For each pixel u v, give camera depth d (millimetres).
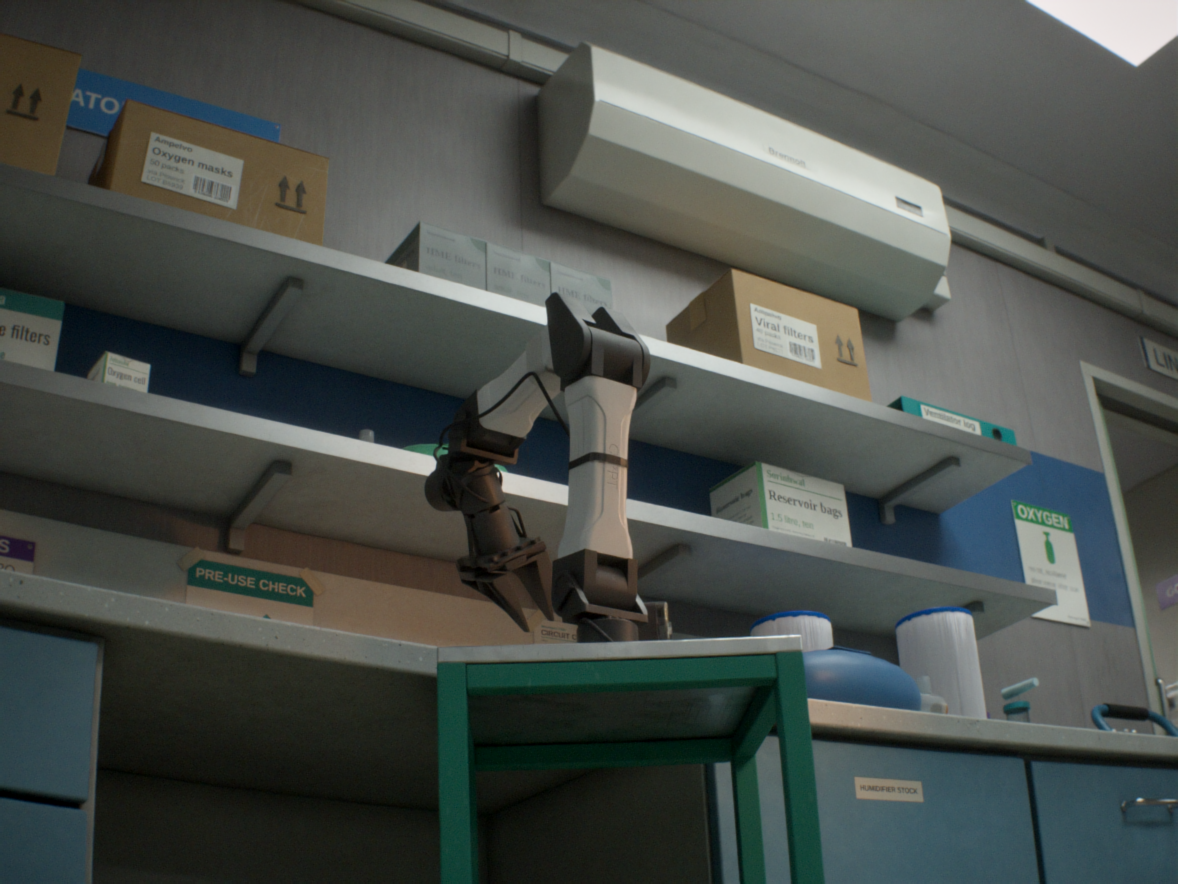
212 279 2022
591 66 2611
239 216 1995
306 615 2053
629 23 2977
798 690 1254
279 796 1884
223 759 1718
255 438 1826
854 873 1643
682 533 2177
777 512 2402
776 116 2896
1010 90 3239
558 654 1259
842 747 1717
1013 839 1812
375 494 2002
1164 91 3234
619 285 2699
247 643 1340
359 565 2145
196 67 2375
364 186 2466
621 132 2599
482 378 2325
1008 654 2862
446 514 2073
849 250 2897
